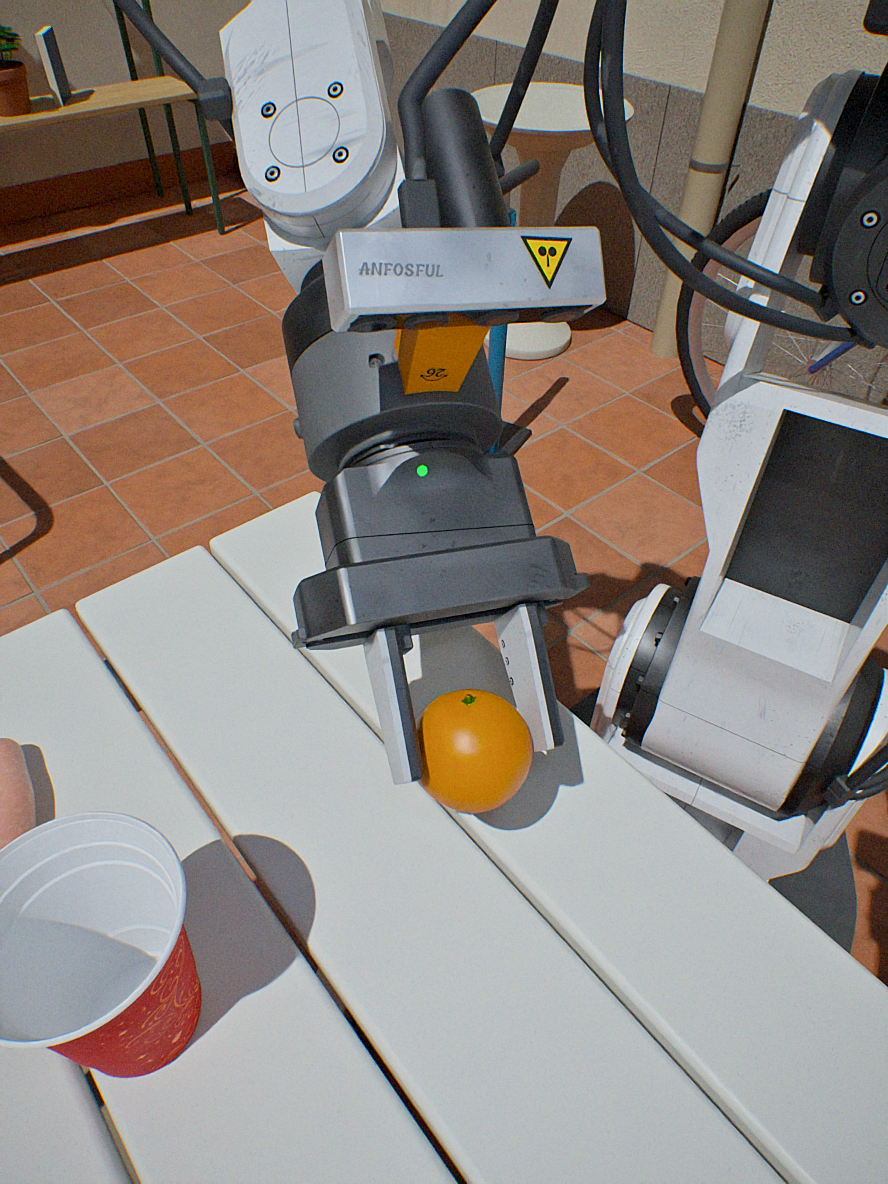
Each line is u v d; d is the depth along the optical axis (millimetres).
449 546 313
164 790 424
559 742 320
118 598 526
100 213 2948
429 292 241
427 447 313
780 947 369
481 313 253
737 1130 320
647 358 2216
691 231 392
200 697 469
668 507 1744
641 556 1628
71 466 1826
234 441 1905
